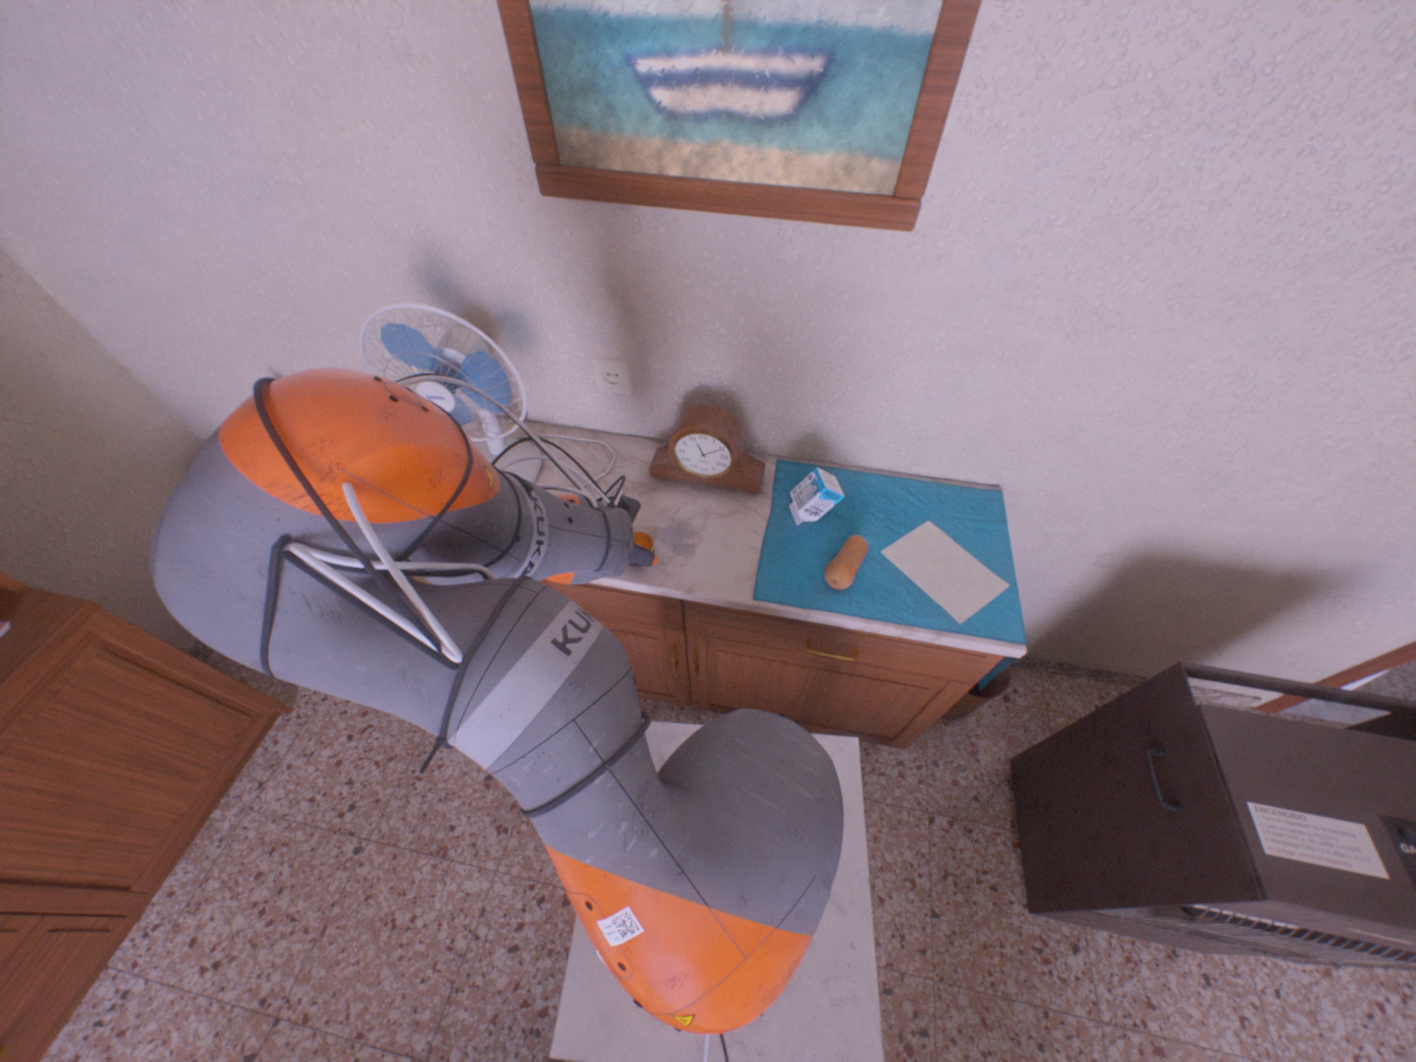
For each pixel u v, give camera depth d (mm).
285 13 771
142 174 1018
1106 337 903
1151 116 676
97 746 1214
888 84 690
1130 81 655
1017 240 815
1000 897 1432
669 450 1130
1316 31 595
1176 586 1359
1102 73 654
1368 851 810
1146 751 1013
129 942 1377
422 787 1598
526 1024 1281
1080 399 1003
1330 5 578
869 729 1470
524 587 386
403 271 1074
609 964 365
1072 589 1450
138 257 1179
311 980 1331
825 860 392
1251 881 804
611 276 993
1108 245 797
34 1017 1176
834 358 1037
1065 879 1239
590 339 1114
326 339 1263
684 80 728
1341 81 621
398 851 1498
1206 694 1722
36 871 1142
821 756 440
